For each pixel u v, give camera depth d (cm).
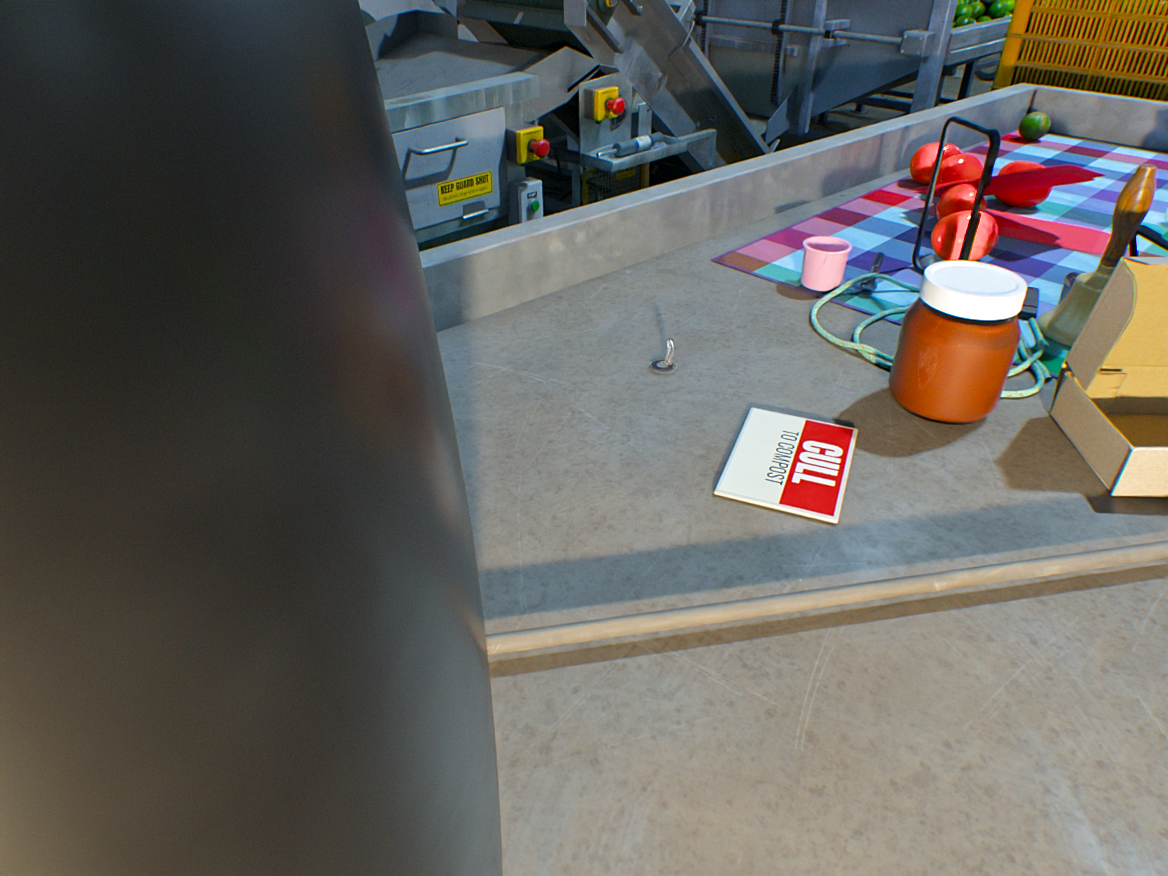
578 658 43.7
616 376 69.5
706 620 44.0
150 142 6.4
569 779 37.7
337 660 9.6
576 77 191.9
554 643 42.7
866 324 77.2
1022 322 78.0
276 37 7.6
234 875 9.1
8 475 6.1
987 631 45.3
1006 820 36.0
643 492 55.9
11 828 7.0
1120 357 61.7
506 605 47.0
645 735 39.7
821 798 36.9
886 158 117.9
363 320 9.3
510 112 175.3
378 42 233.9
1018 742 39.3
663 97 221.9
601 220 84.6
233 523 7.8
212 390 7.3
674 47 217.0
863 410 64.9
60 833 7.3
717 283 86.3
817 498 54.7
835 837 35.4
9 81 5.5
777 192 103.5
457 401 66.0
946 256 88.9
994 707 41.1
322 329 8.5
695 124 236.2
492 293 79.0
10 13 5.4
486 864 16.7
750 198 100.2
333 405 8.8
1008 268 89.5
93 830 7.6
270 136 7.6
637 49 207.7
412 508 10.8
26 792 7.0
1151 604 47.1
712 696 41.6
